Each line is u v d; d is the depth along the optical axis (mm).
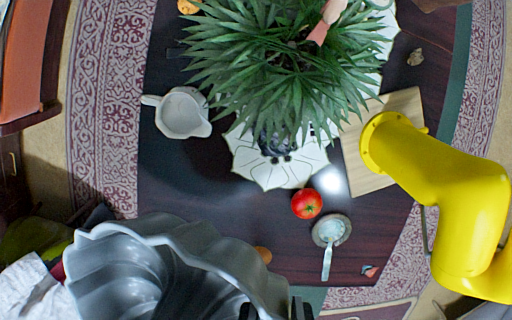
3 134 641
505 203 203
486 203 208
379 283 1423
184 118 481
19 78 660
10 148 906
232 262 186
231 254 197
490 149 1189
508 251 207
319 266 608
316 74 318
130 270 300
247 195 541
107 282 275
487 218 209
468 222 225
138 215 549
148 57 450
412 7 430
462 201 231
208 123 404
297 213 511
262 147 477
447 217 255
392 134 426
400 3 429
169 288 258
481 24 957
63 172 1139
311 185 540
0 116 610
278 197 545
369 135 490
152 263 293
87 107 1043
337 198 552
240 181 532
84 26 925
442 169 279
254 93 314
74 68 982
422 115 491
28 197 1177
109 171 1140
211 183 531
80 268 232
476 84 1064
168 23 433
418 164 331
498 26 952
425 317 1632
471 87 1069
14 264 525
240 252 207
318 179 536
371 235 587
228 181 531
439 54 461
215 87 381
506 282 196
